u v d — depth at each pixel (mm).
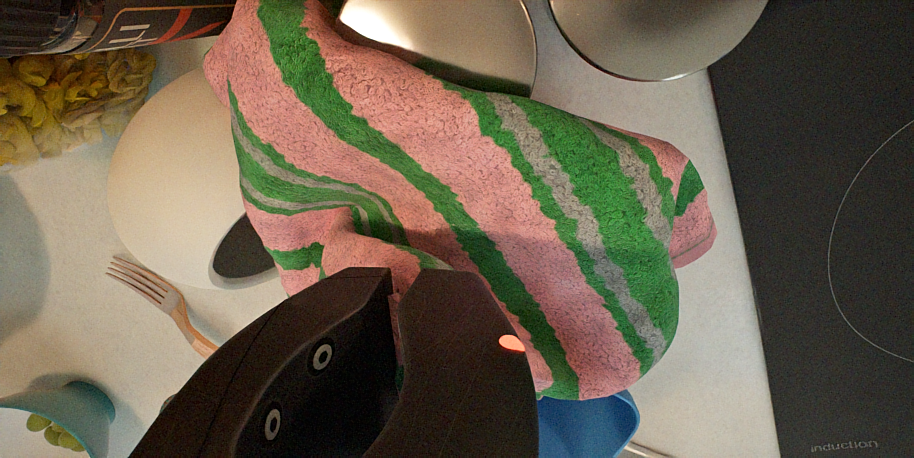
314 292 125
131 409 453
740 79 273
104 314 410
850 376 336
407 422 83
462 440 80
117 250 382
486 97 143
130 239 229
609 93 290
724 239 315
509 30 156
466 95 142
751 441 374
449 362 96
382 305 135
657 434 383
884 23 253
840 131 276
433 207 174
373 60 146
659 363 357
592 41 154
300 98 152
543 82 292
